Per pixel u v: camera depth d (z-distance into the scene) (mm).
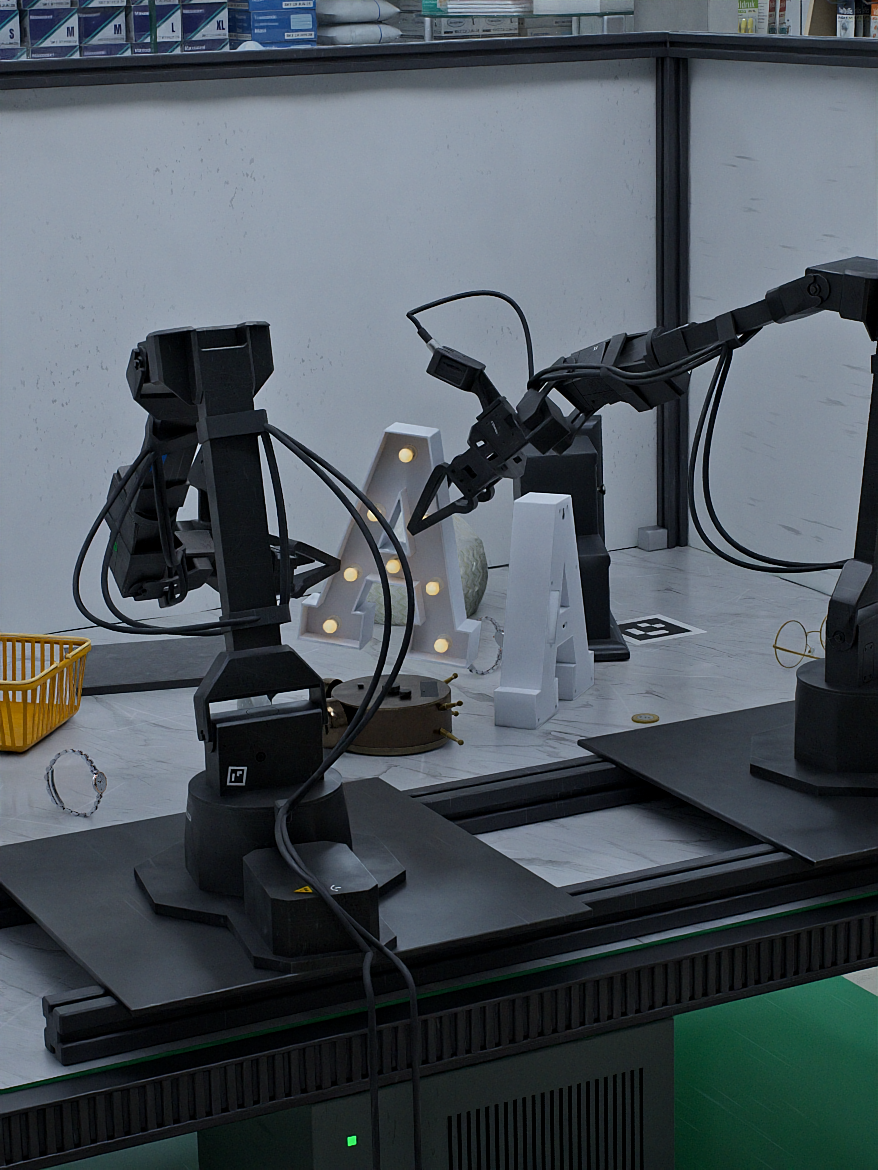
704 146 3221
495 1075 2433
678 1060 2936
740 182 3160
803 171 3039
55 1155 1814
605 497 3334
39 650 2944
